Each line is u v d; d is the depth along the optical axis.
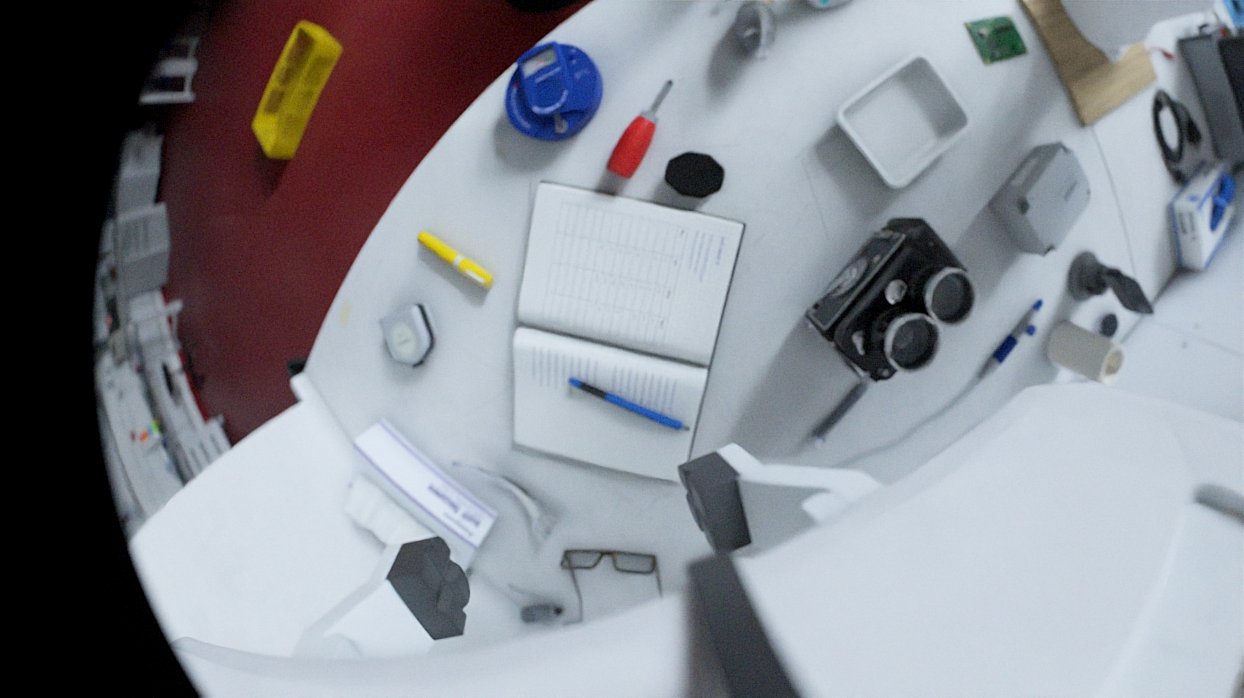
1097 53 0.320
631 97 0.329
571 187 0.347
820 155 0.361
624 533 0.471
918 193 0.379
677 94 0.333
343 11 0.709
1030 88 0.347
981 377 0.436
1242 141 0.280
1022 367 0.453
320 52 0.680
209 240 0.798
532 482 0.439
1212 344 0.309
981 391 0.455
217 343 1.005
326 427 0.369
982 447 0.050
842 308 0.328
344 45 0.786
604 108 0.329
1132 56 0.318
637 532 0.472
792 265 0.391
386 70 0.895
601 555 0.467
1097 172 0.383
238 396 1.145
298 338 1.143
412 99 0.964
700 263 0.372
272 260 1.002
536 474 0.436
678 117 0.340
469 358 0.387
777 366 0.420
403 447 0.396
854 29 0.323
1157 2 0.168
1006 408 0.060
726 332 0.405
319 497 0.300
